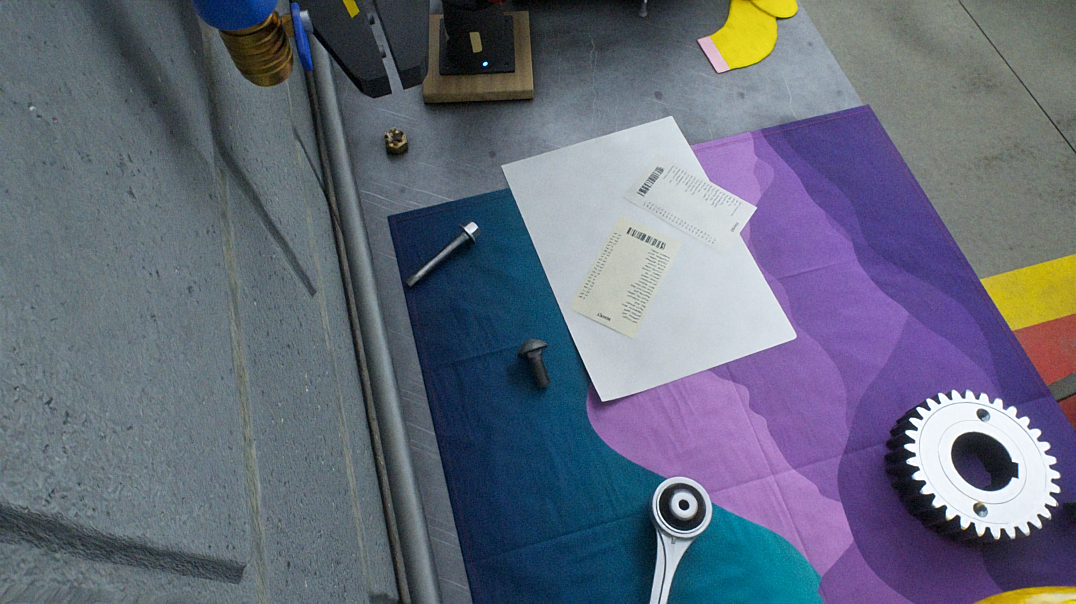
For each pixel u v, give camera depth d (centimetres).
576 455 65.0
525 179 78.5
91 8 23.5
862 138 80.6
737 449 65.1
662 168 78.9
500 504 63.1
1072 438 65.2
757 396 67.3
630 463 64.6
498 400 67.4
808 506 62.8
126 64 25.3
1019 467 60.1
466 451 65.3
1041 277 184.1
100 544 16.6
